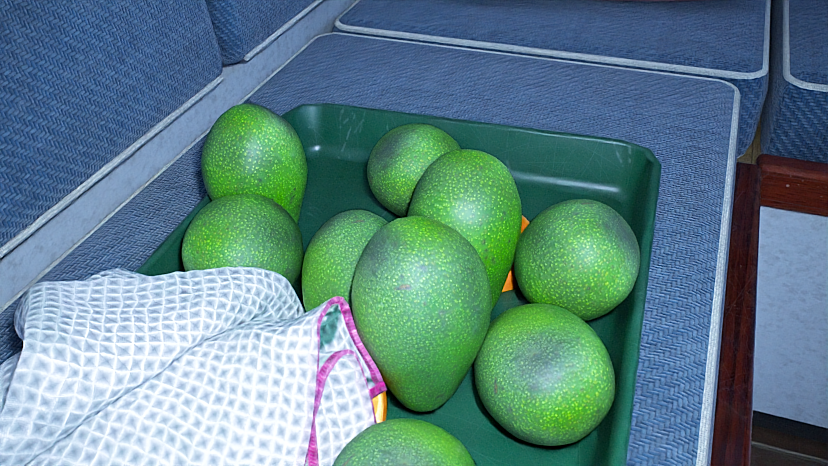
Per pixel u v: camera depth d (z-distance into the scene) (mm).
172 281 368
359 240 395
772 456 906
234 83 812
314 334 335
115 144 568
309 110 588
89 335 320
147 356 326
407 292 321
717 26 779
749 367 514
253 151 442
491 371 342
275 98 687
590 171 545
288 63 754
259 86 717
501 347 344
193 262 397
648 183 489
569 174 551
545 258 382
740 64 710
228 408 333
